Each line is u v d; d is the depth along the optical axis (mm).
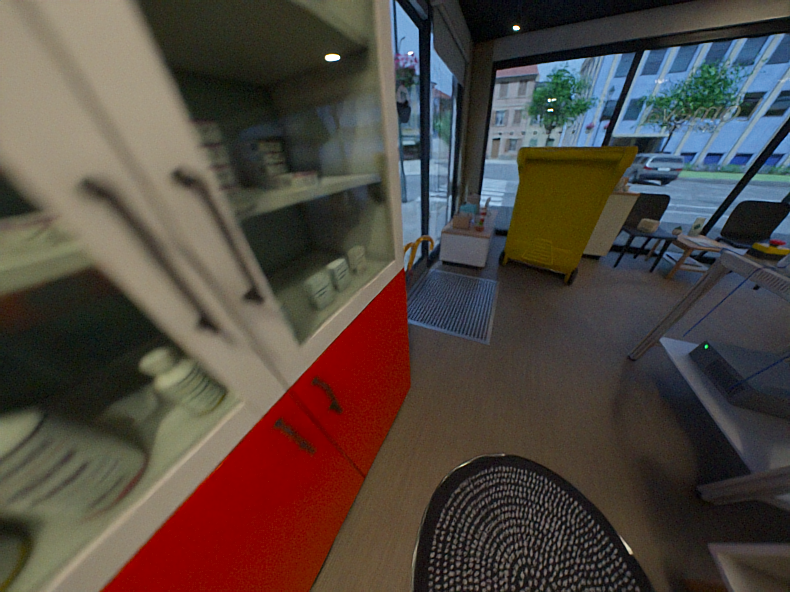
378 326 598
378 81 373
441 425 1046
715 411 775
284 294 545
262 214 591
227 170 258
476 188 3083
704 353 942
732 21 1383
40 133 99
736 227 1905
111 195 112
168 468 197
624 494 746
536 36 1924
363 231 651
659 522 668
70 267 142
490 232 2205
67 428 168
